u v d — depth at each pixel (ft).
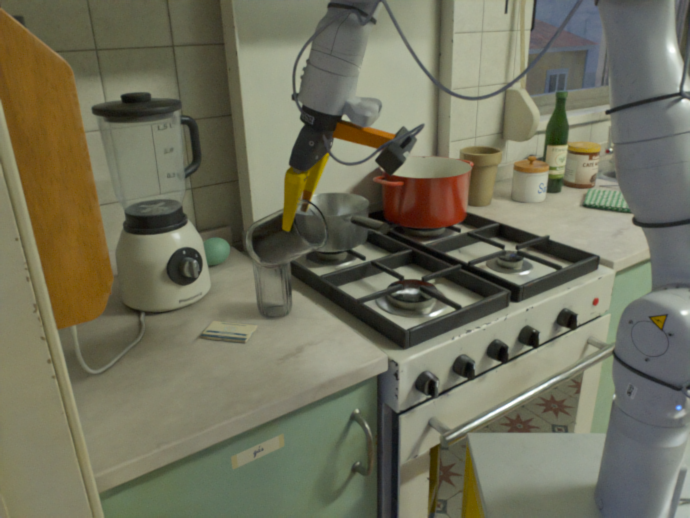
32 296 1.567
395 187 4.409
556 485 2.730
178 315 3.430
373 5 2.201
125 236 3.362
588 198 5.257
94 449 2.362
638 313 2.184
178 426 2.485
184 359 2.980
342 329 3.230
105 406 2.627
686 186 2.045
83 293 1.898
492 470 2.831
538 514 2.574
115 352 3.058
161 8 3.713
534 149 6.315
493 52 5.512
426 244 4.216
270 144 4.199
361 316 3.369
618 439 2.400
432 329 3.159
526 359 3.636
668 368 2.143
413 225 4.444
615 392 2.406
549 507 2.609
